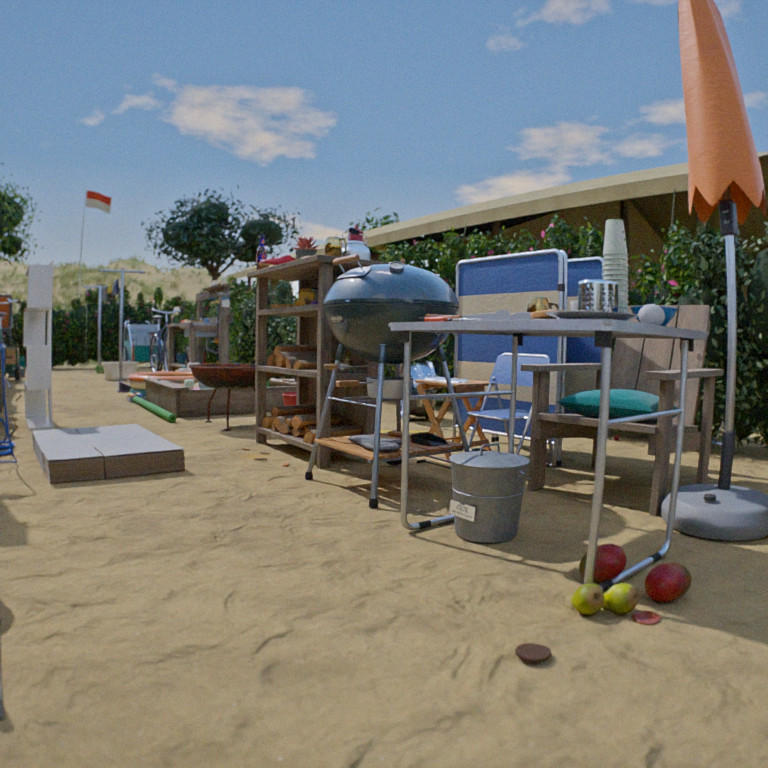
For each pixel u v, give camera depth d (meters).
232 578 1.376
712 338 2.901
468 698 0.885
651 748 0.697
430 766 0.702
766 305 2.701
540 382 2.325
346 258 2.220
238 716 0.803
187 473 2.495
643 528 1.794
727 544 1.578
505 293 3.053
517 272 2.975
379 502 2.169
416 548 1.665
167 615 1.135
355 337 2.213
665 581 1.182
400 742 0.761
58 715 0.708
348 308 2.168
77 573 1.287
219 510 1.960
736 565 1.398
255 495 2.191
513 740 0.758
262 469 2.644
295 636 1.100
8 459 2.461
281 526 1.827
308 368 2.939
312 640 1.087
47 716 0.697
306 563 1.518
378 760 0.716
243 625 1.129
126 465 2.335
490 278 3.136
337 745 0.750
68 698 0.762
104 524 1.698
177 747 0.697
